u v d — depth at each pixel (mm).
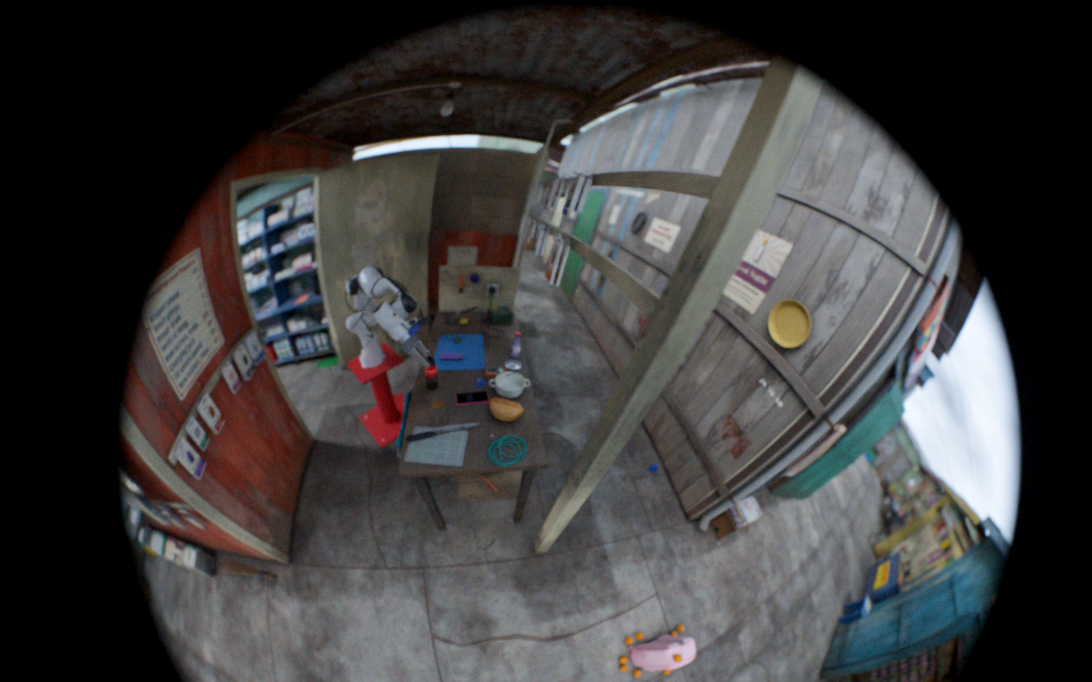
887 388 1087
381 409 1638
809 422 1025
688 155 1152
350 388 1855
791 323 1018
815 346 911
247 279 701
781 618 1597
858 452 1819
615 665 1221
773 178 146
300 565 949
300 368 1780
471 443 997
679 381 2038
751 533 2126
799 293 908
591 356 3117
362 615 980
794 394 1100
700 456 1851
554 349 2991
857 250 440
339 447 1519
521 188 1615
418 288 1777
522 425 1123
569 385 2636
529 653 1172
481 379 1226
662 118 1084
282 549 872
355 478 1444
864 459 6538
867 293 502
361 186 738
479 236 1847
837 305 705
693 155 1107
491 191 1568
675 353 449
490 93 359
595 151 2540
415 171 885
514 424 1114
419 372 1150
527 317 3361
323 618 846
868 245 357
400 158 720
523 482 1202
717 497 1719
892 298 368
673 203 1590
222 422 417
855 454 1853
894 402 1126
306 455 1322
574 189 570
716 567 1808
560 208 4342
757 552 2003
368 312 1055
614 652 1274
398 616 1069
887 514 3773
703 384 1790
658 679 1190
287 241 821
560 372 2733
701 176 232
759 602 1673
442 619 1152
